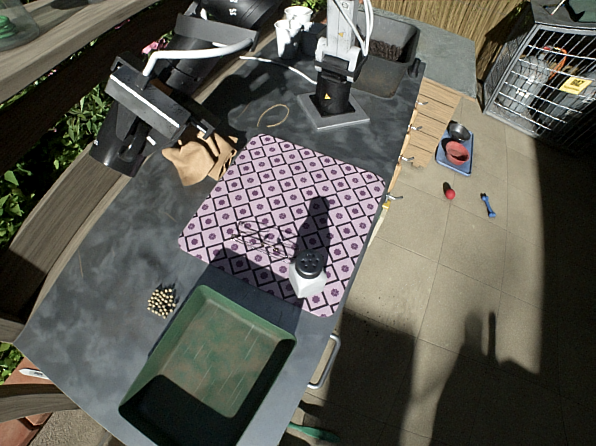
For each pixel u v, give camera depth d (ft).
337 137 2.277
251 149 2.193
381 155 2.193
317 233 1.850
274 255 1.775
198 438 1.255
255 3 0.781
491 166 5.871
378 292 4.489
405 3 6.922
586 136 6.703
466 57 4.517
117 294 1.639
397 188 5.481
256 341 1.523
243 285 1.691
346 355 4.023
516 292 4.412
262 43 3.059
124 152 1.140
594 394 3.560
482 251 4.825
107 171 1.939
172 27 1.861
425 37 4.790
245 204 1.951
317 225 1.878
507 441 3.271
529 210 5.297
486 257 4.765
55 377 1.357
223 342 1.516
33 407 1.837
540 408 3.462
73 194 1.711
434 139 4.959
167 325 1.563
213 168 2.049
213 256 1.768
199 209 1.931
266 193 1.995
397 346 4.067
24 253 1.455
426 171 5.713
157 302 1.601
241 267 1.736
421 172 5.695
